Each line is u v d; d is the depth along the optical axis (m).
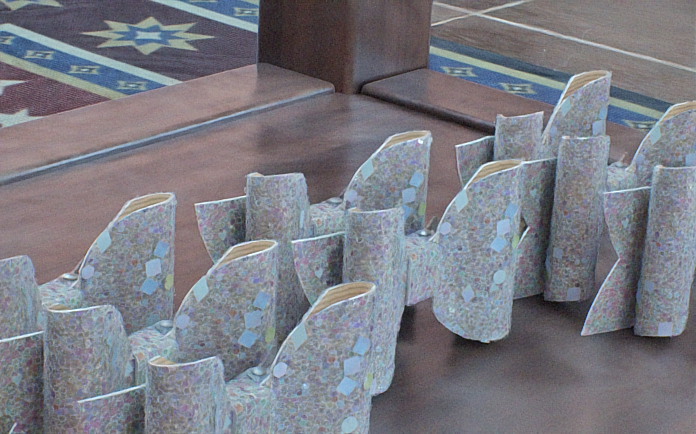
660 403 0.484
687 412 0.480
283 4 0.748
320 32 0.737
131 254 0.453
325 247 0.466
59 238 0.571
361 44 0.732
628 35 1.431
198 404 0.371
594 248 0.538
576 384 0.493
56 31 1.325
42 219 0.586
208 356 0.431
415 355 0.504
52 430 0.398
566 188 0.529
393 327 0.473
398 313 0.488
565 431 0.466
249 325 0.430
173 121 0.677
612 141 0.685
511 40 1.395
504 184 0.494
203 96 0.709
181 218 0.594
